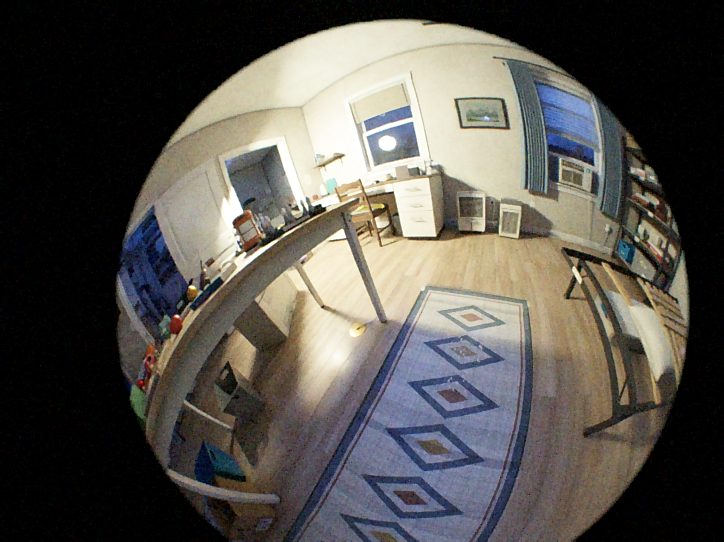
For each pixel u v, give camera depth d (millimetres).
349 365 916
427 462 502
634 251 605
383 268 1614
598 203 815
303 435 637
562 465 291
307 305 1447
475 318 970
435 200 1593
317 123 1434
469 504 328
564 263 1169
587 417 375
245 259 386
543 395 559
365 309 1234
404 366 848
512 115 758
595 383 458
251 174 2448
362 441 604
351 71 637
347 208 587
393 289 1340
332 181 1907
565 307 848
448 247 1688
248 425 658
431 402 689
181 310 345
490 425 551
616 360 450
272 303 1114
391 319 1113
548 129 656
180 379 149
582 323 721
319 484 447
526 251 1407
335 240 2696
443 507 344
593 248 1240
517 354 742
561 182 1013
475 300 1074
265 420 694
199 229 804
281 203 3467
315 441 614
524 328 835
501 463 420
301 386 855
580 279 531
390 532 274
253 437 601
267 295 1061
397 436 603
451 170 1602
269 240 410
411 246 1860
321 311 1332
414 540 234
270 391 845
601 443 233
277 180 2907
